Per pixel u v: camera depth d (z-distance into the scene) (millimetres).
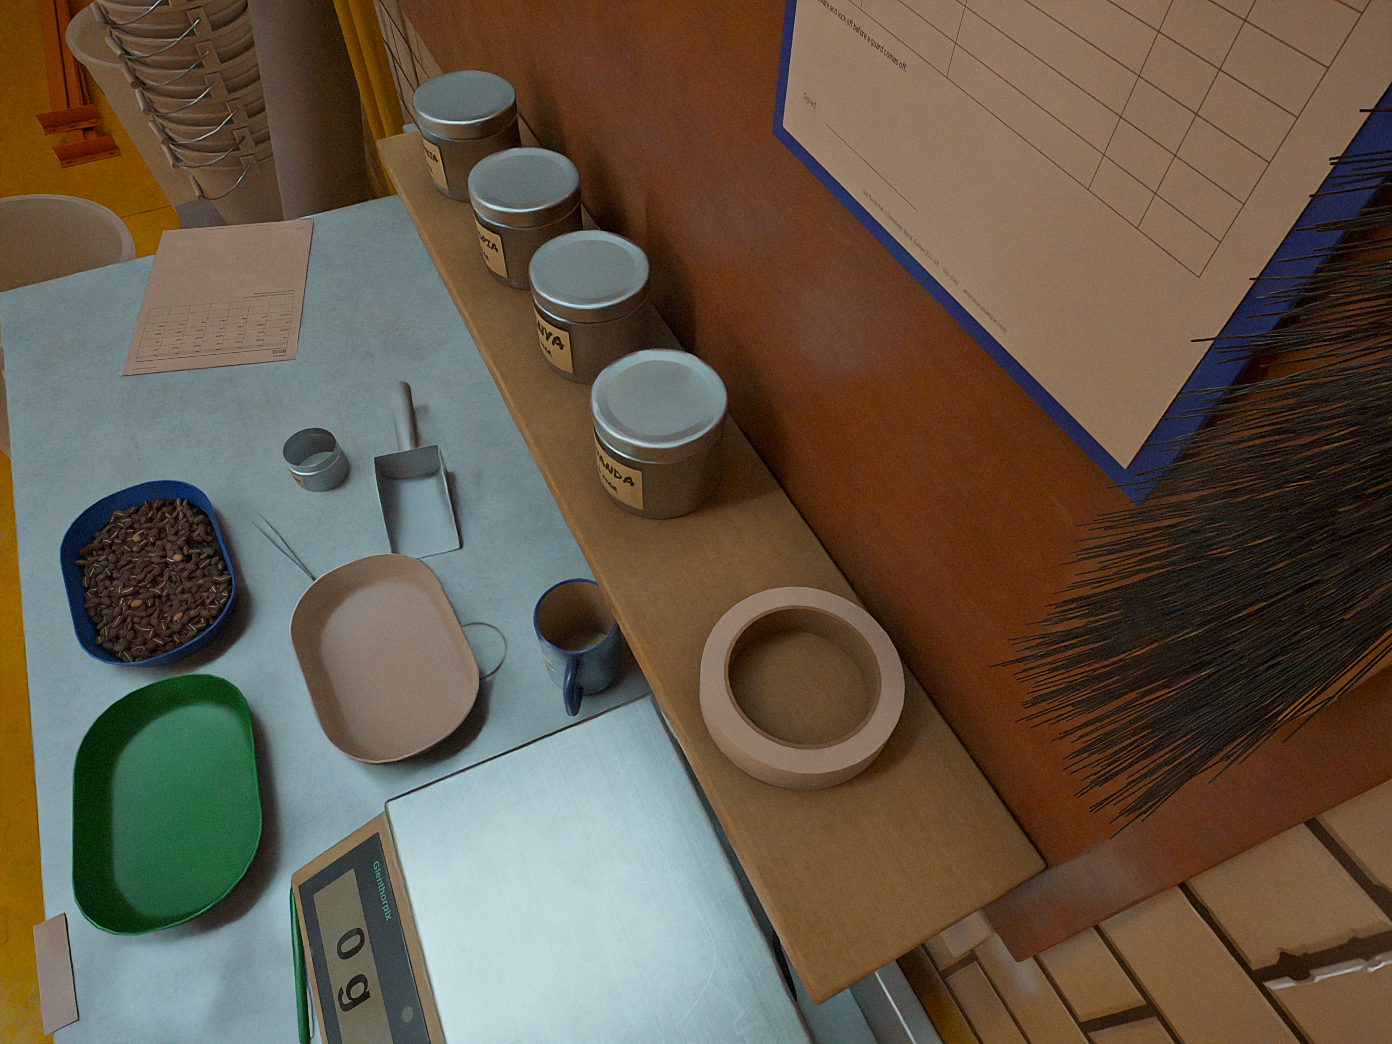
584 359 565
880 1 288
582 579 815
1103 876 375
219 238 1240
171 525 940
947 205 294
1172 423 243
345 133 1538
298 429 1040
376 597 906
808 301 428
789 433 504
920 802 427
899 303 359
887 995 619
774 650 473
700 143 473
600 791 682
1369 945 284
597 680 829
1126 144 224
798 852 411
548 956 613
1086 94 229
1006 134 259
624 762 696
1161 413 244
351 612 895
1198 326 224
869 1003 667
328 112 1491
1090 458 277
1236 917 337
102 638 850
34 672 850
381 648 872
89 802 759
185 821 769
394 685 850
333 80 1460
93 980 698
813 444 481
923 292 342
